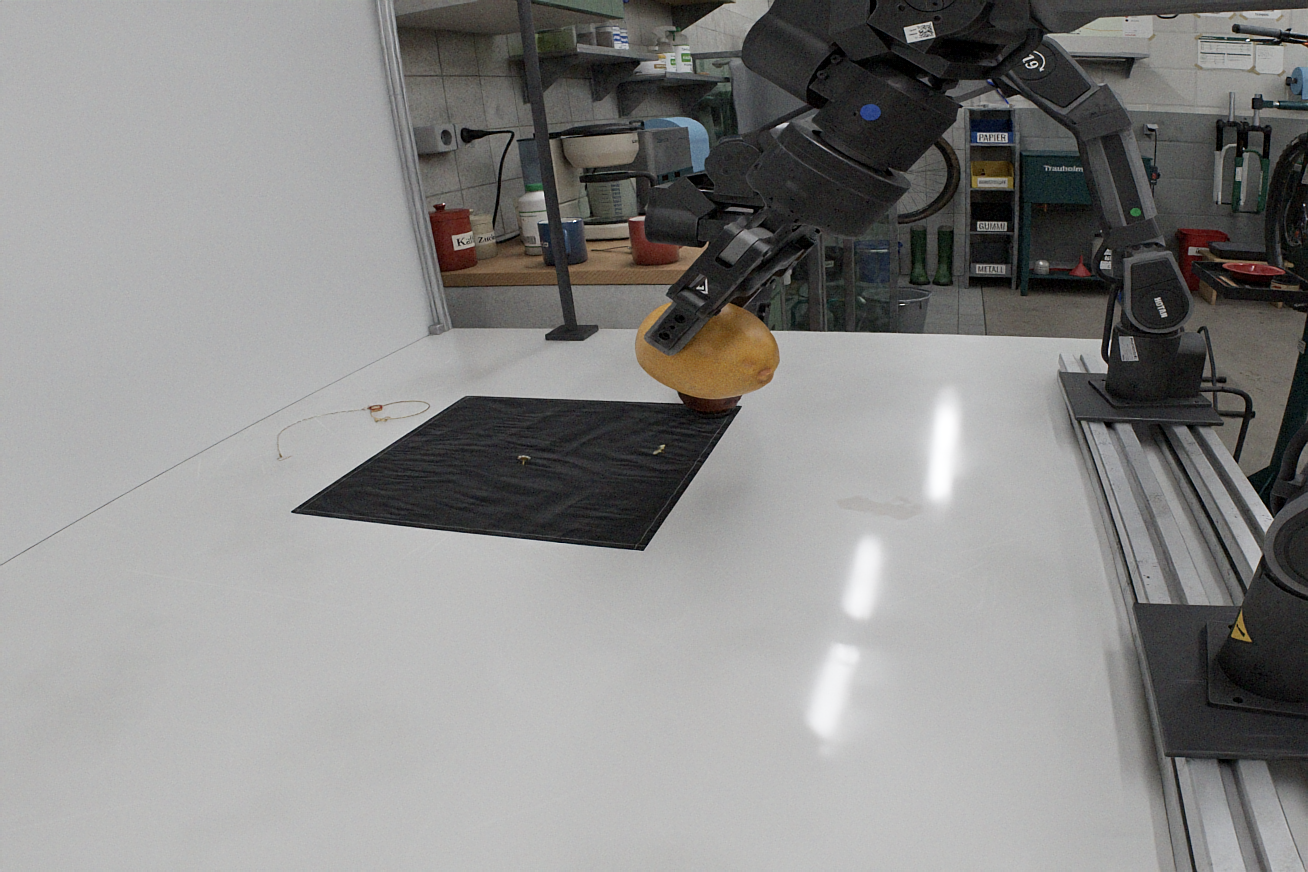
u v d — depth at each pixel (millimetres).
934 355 1051
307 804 389
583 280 1429
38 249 676
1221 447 646
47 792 385
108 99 718
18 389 672
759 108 2942
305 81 992
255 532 702
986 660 474
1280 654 334
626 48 2181
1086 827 337
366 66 1103
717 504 703
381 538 681
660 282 1388
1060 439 773
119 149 745
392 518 714
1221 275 1800
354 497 760
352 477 805
